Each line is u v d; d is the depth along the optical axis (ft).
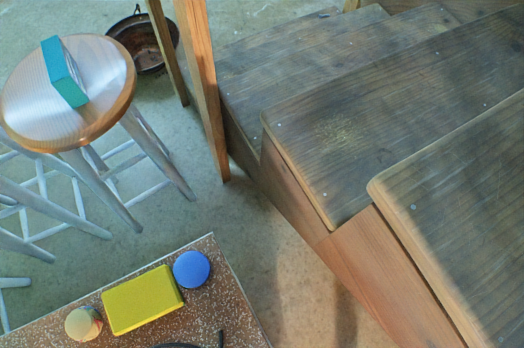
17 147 2.799
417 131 1.896
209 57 2.152
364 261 1.464
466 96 2.024
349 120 1.914
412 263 1.078
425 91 2.025
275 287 3.896
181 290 1.618
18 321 3.593
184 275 1.448
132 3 5.909
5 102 2.070
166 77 5.171
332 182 1.745
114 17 5.744
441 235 0.993
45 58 1.868
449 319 1.000
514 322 0.879
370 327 3.722
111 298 1.499
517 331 0.866
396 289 1.274
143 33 5.241
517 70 2.153
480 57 2.182
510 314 0.889
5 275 3.815
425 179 1.073
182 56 5.363
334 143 1.846
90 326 1.387
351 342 3.650
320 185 1.736
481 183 1.072
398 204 1.038
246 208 4.299
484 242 0.985
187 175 4.474
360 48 3.007
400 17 3.220
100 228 3.821
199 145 4.674
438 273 0.958
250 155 2.750
